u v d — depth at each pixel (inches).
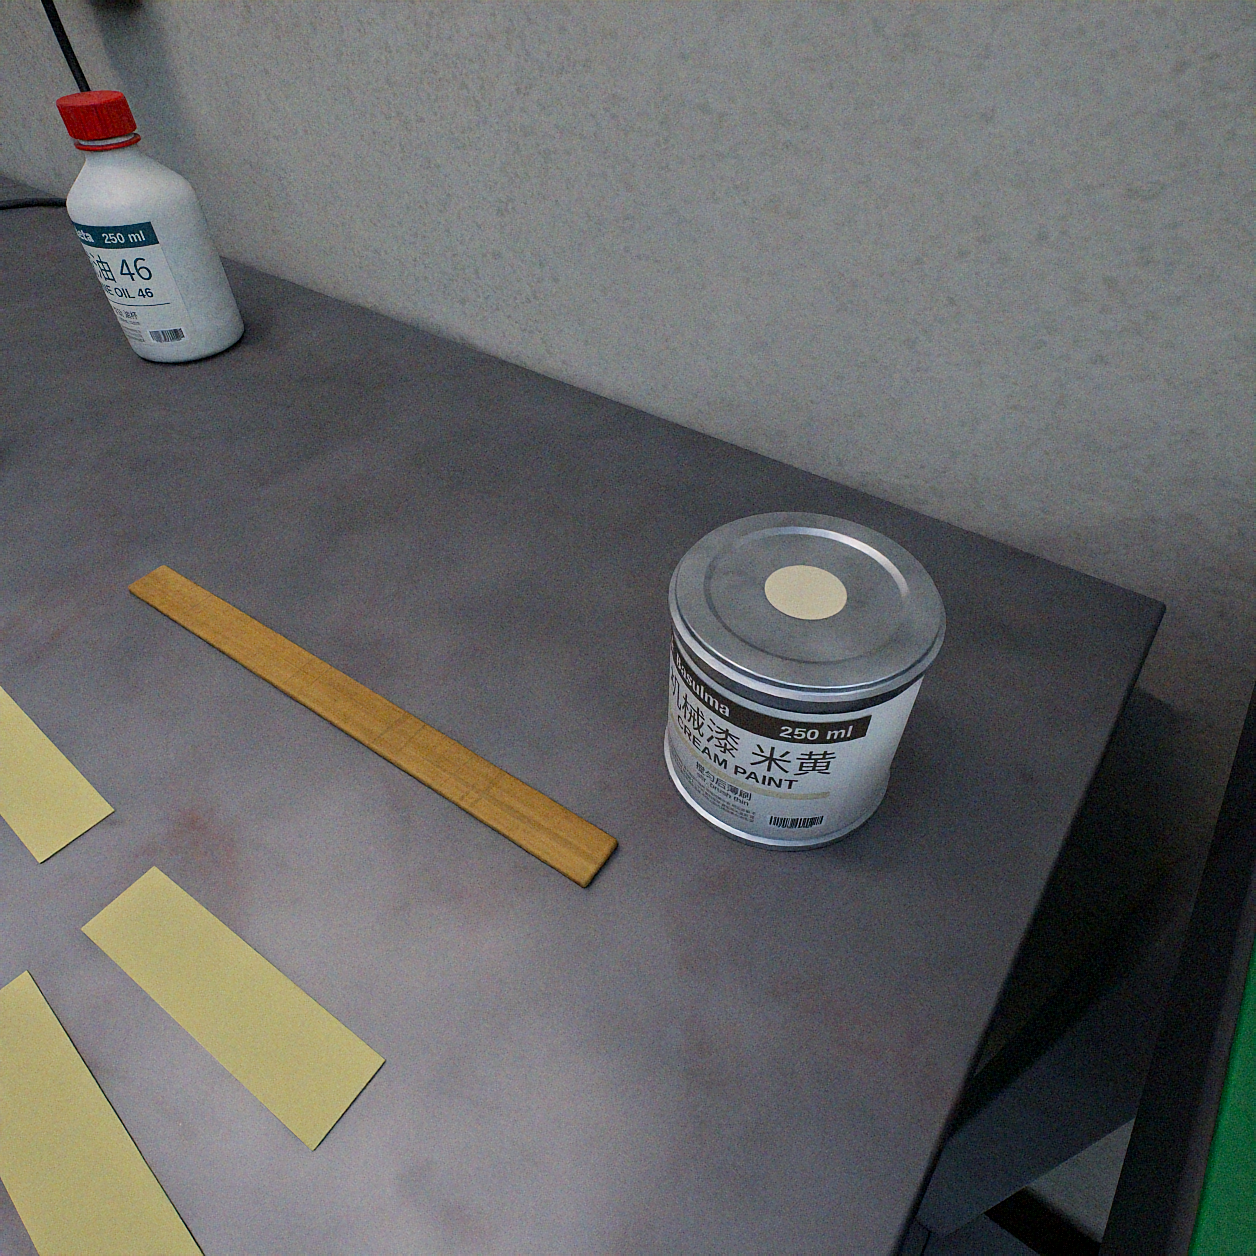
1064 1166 25.98
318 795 10.28
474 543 13.94
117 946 8.87
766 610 8.38
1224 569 12.49
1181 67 9.55
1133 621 12.22
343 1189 7.24
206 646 12.26
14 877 9.54
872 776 9.00
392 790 10.31
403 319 21.84
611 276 16.61
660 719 11.05
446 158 17.55
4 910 9.24
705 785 9.42
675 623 8.38
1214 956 7.21
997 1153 20.36
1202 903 8.23
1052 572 13.07
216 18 19.54
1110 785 16.19
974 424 13.63
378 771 10.52
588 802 10.11
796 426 15.90
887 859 9.46
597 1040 8.10
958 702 11.15
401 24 16.23
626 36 13.50
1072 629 12.12
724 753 8.74
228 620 12.44
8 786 10.44
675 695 9.23
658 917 9.01
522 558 13.62
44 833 9.93
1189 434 11.72
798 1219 7.01
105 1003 8.46
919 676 7.86
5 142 31.07
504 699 11.37
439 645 12.17
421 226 19.28
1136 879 17.19
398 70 16.96
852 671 7.67
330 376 18.51
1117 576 13.61
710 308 15.56
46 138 28.74
